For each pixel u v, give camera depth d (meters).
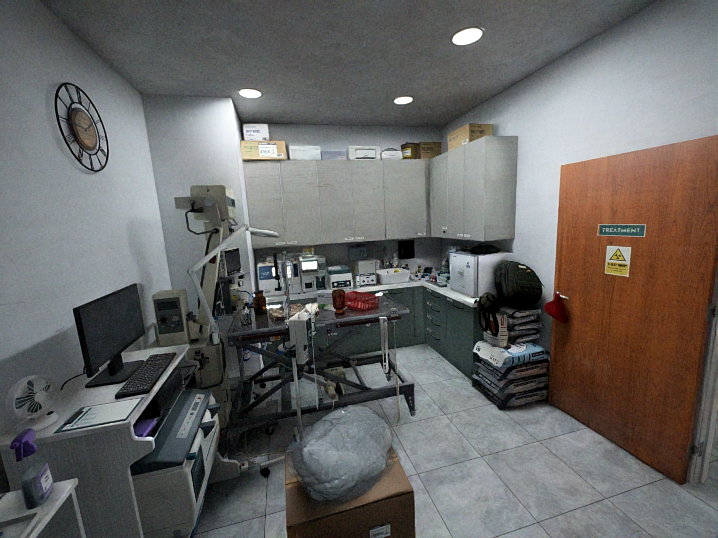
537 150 2.776
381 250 4.358
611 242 2.115
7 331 1.241
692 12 1.697
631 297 2.031
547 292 2.810
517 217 3.082
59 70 1.700
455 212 3.496
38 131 1.505
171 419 1.634
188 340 2.338
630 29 1.990
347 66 2.450
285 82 2.673
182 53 2.147
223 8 1.724
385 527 1.434
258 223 3.556
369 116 3.681
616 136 2.128
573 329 2.446
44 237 1.481
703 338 1.717
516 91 2.949
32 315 1.369
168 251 3.000
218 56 2.208
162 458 1.368
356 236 3.871
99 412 1.251
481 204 3.035
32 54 1.513
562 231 2.453
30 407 1.168
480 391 2.930
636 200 1.951
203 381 2.312
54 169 1.590
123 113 2.395
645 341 1.980
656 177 1.841
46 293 1.461
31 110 1.473
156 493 1.367
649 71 1.911
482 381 2.859
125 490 1.241
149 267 2.602
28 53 1.488
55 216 1.566
